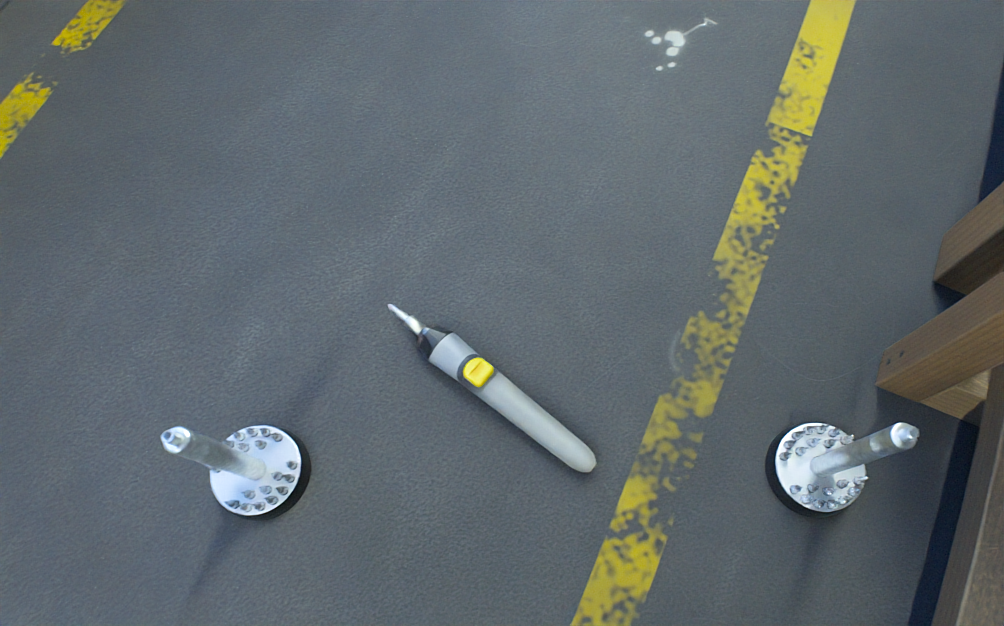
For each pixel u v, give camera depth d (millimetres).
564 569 599
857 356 667
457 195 729
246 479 604
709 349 669
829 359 666
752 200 726
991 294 493
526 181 735
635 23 810
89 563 598
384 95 774
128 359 665
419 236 712
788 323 679
